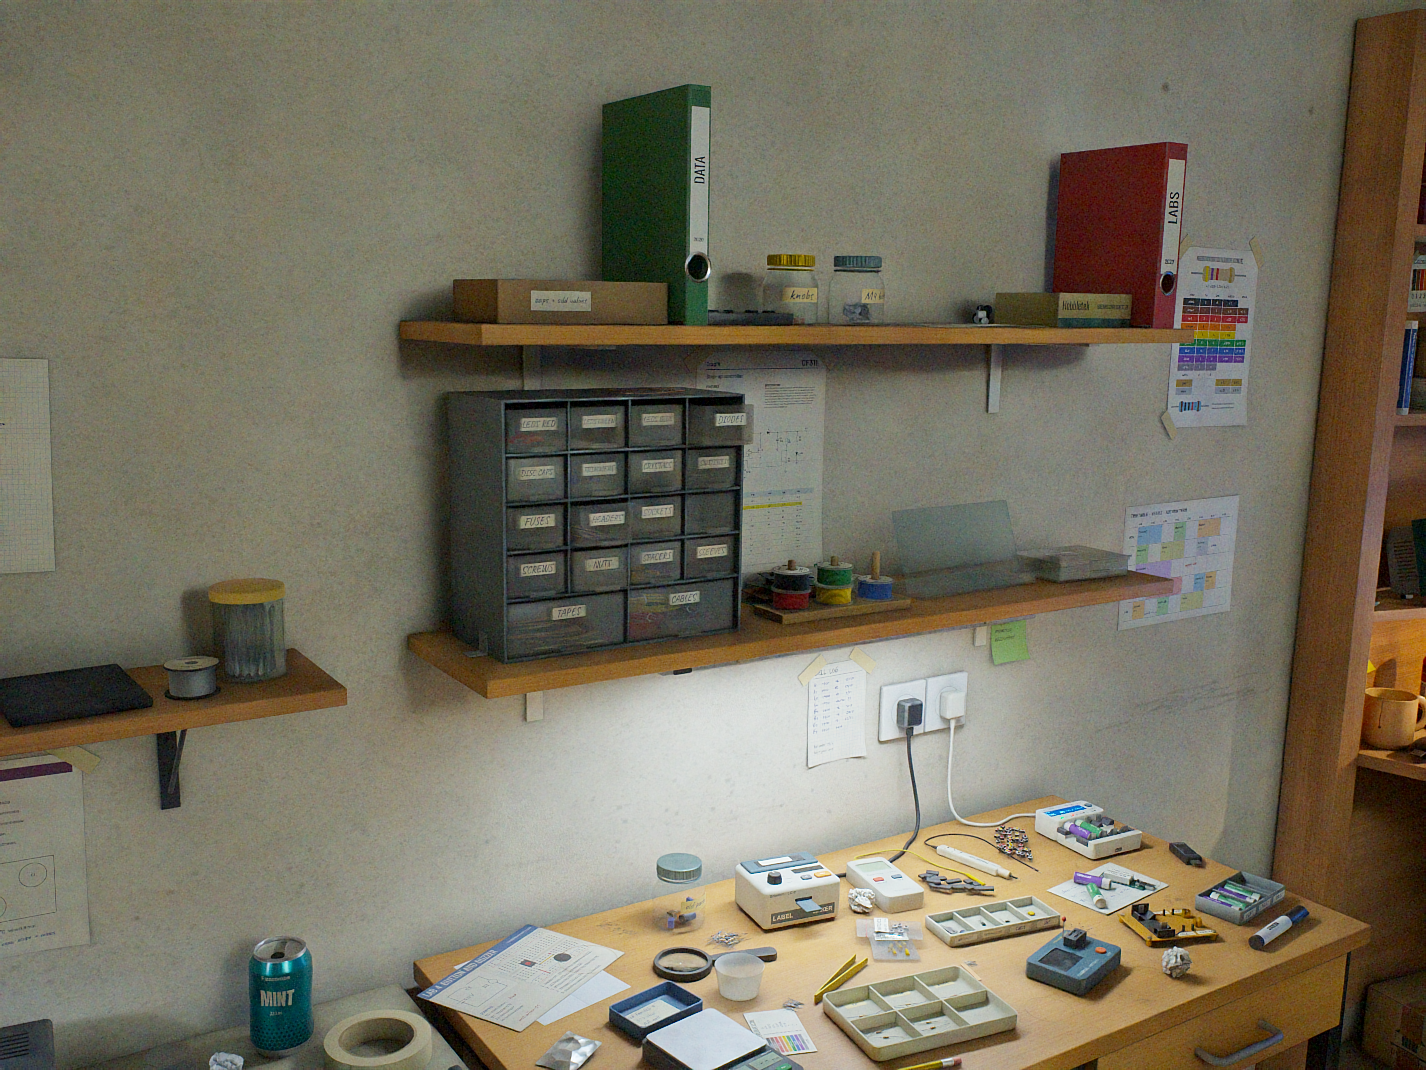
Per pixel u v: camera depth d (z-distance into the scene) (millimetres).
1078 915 1750
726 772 1840
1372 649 2642
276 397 1427
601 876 1755
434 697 1584
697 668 1539
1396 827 2803
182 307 1362
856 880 1819
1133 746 2315
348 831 1552
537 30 1519
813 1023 1476
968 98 1879
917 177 1852
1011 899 1758
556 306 1378
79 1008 1419
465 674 1408
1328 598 2456
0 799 1342
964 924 1698
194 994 1484
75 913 1400
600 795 1733
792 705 1884
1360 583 2408
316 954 1555
